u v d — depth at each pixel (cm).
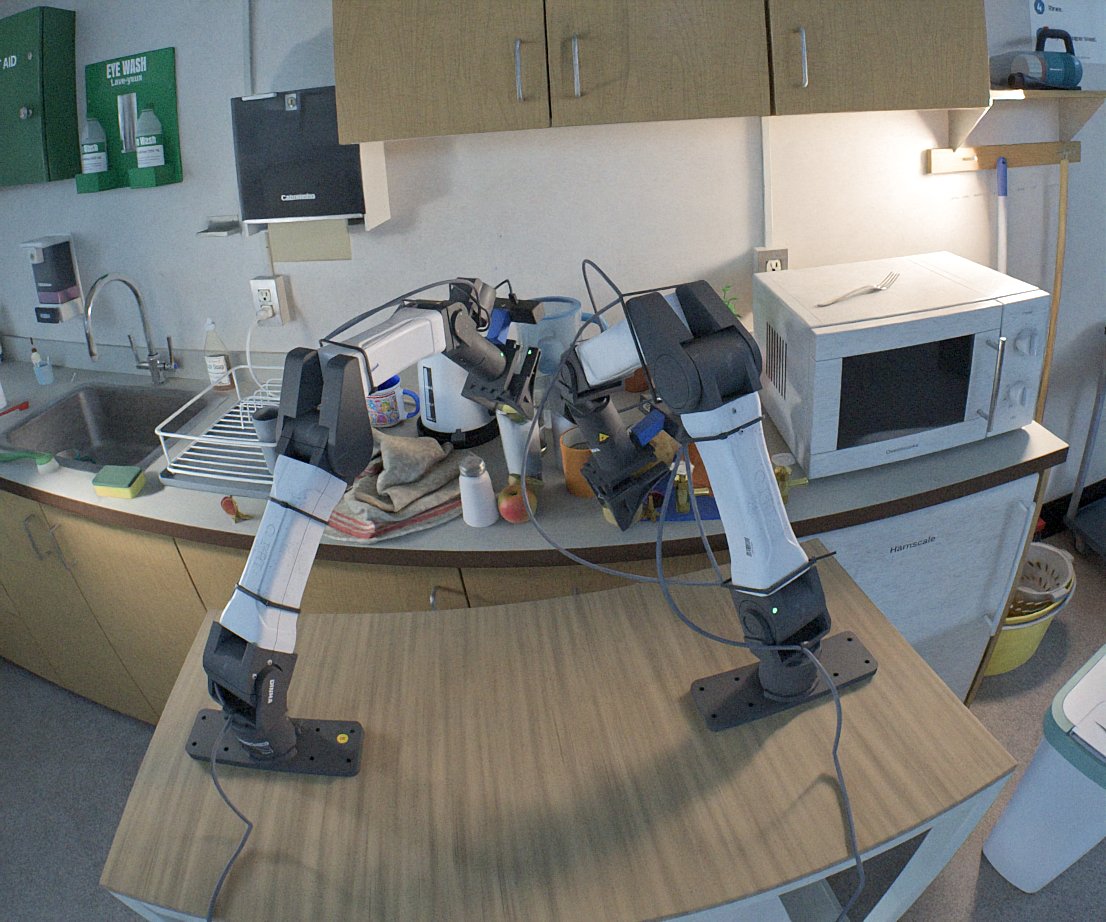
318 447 52.0
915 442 87.9
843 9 102.2
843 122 136.6
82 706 82.3
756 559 49.1
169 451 94.5
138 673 79.6
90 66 120.4
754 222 137.6
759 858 28.9
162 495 79.5
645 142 134.0
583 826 33.7
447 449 102.6
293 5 125.1
